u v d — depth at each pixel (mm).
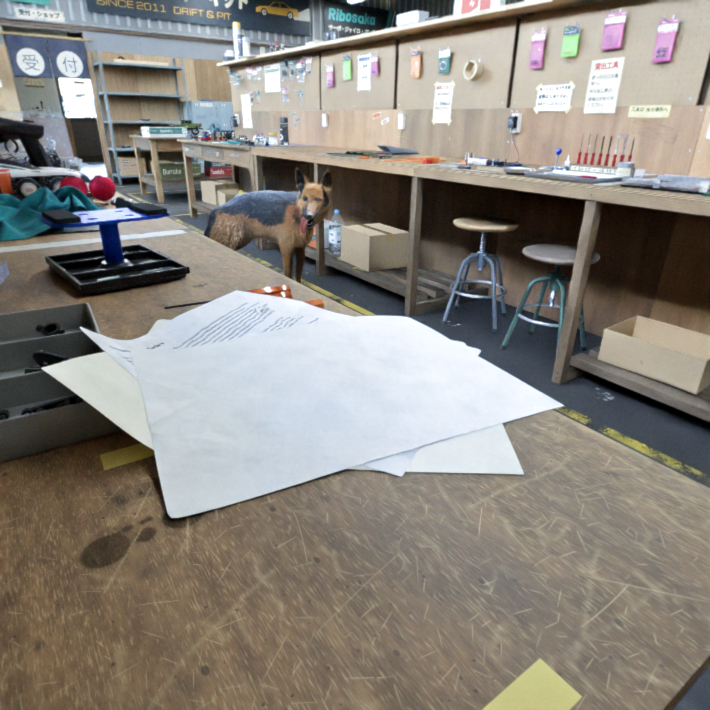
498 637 207
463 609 219
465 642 205
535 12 2452
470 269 3127
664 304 2240
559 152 2178
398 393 384
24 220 918
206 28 8170
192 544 250
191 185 5292
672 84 2024
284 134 3995
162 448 306
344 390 378
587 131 2344
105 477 296
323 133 4088
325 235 3716
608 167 1972
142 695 185
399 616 215
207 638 205
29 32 10368
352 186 3930
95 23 7350
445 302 2867
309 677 191
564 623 213
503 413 365
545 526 265
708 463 1586
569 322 1949
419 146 3245
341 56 3681
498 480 298
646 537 259
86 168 10359
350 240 3259
